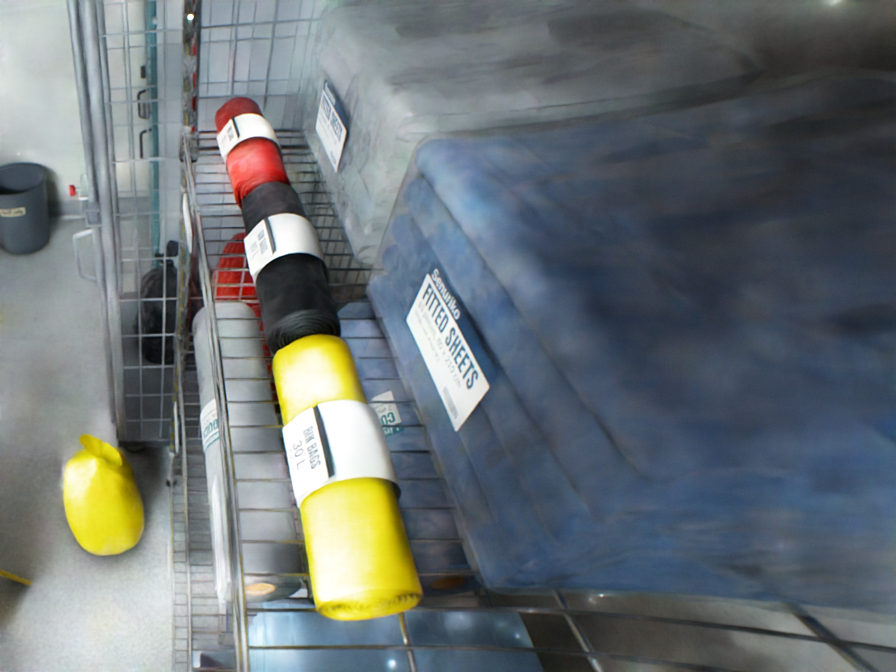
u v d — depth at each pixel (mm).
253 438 774
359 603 306
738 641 442
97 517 1287
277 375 415
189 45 642
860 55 400
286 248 460
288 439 375
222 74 1271
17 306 2057
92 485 1262
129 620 1314
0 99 1970
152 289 1464
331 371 379
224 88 1299
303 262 454
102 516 1292
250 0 1130
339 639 560
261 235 490
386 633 555
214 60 1246
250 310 953
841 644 295
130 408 1532
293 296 433
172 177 1524
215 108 1344
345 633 563
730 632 446
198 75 675
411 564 296
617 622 529
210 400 854
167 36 1215
